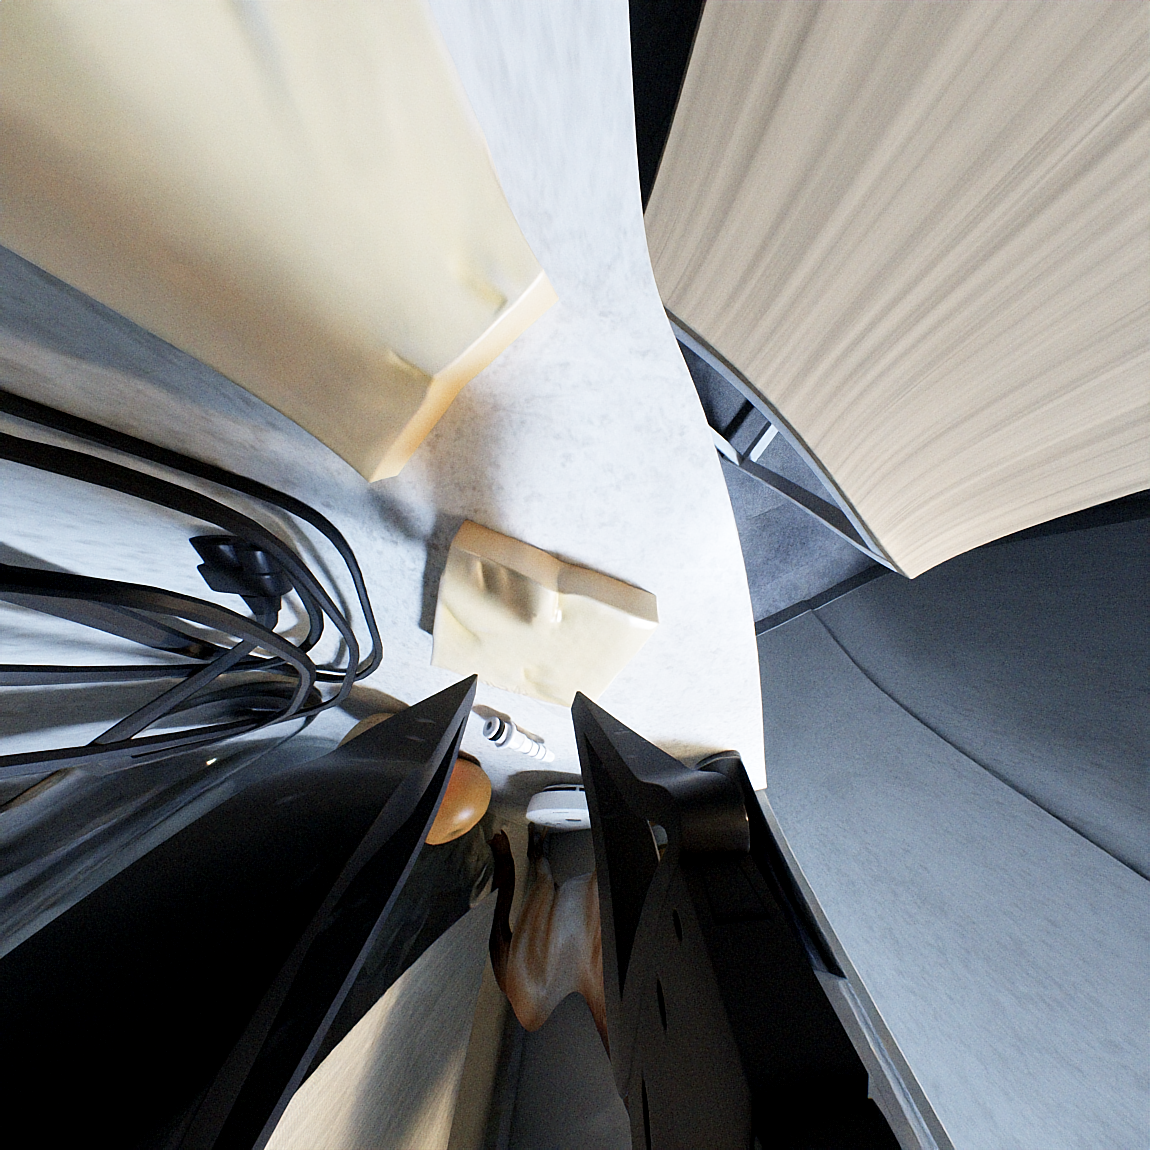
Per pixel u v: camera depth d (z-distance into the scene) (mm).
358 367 78
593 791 85
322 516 123
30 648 155
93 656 160
